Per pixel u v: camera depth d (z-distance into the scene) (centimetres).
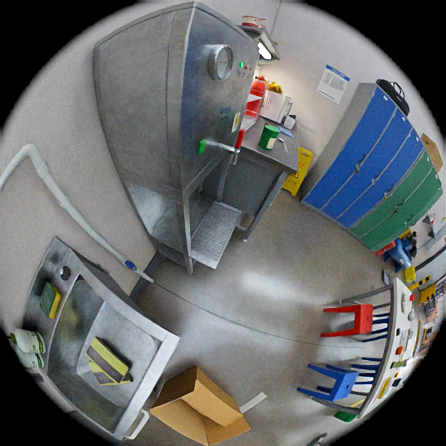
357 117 67.9
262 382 71.2
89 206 34.5
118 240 55.7
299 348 88.5
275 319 101.8
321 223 166.8
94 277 27.9
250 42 16.3
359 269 139.8
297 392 62.5
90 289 31.2
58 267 25.3
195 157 31.9
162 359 22.2
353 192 123.6
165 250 100.4
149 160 29.8
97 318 34.8
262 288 114.7
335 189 135.3
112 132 25.8
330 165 118.9
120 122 22.7
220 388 66.1
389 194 91.9
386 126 49.1
